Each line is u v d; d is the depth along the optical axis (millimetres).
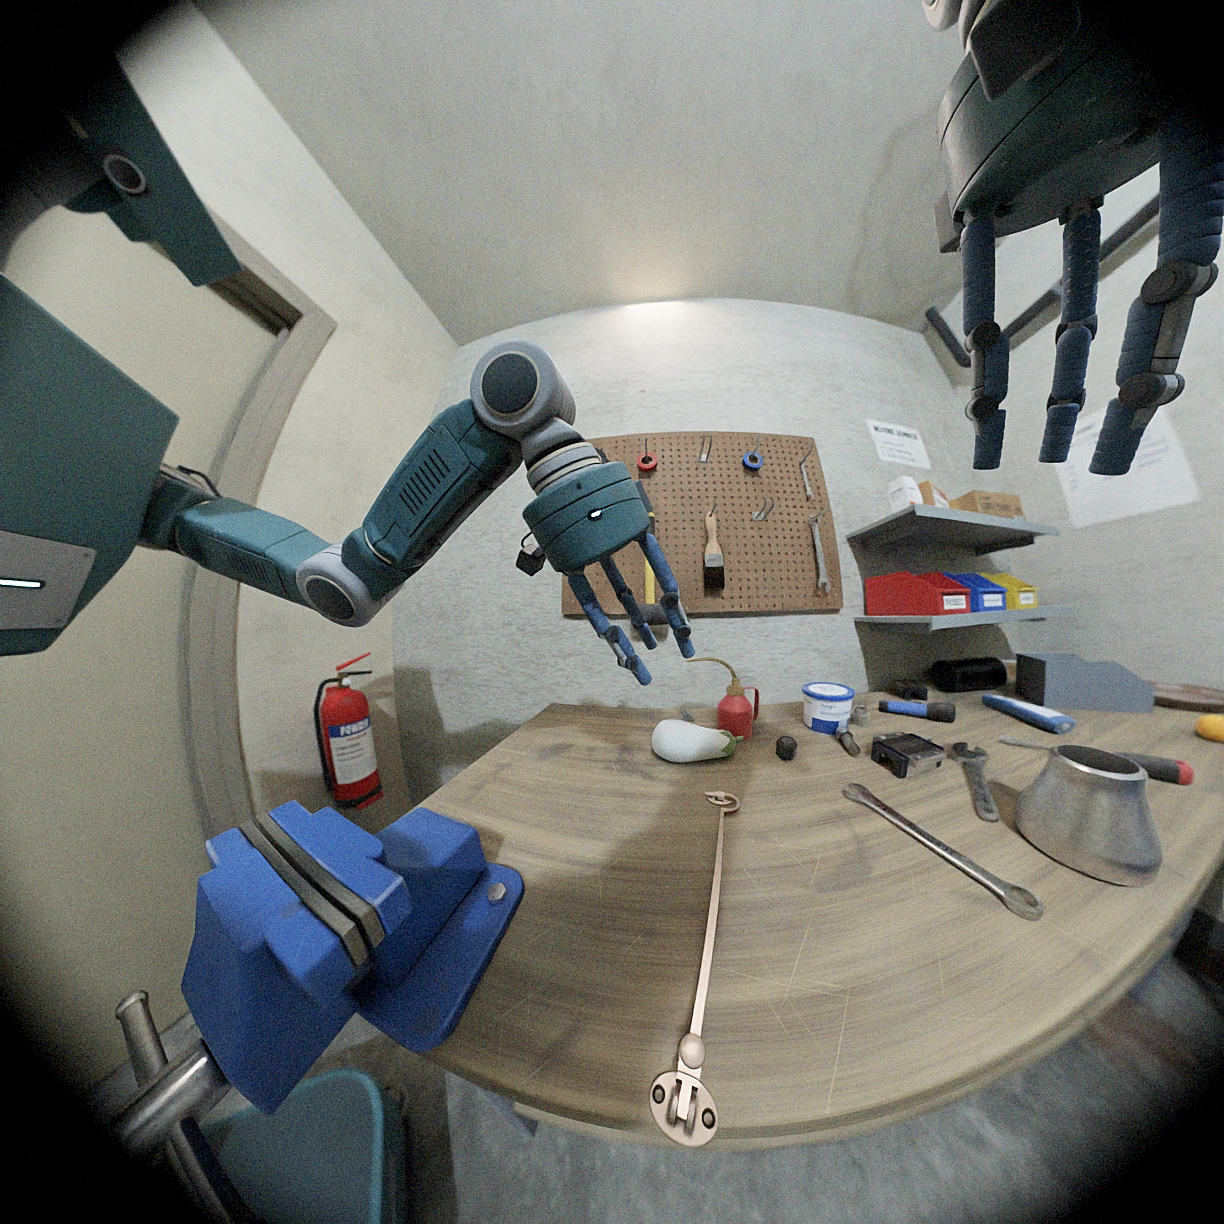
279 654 364
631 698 641
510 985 68
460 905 107
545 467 151
